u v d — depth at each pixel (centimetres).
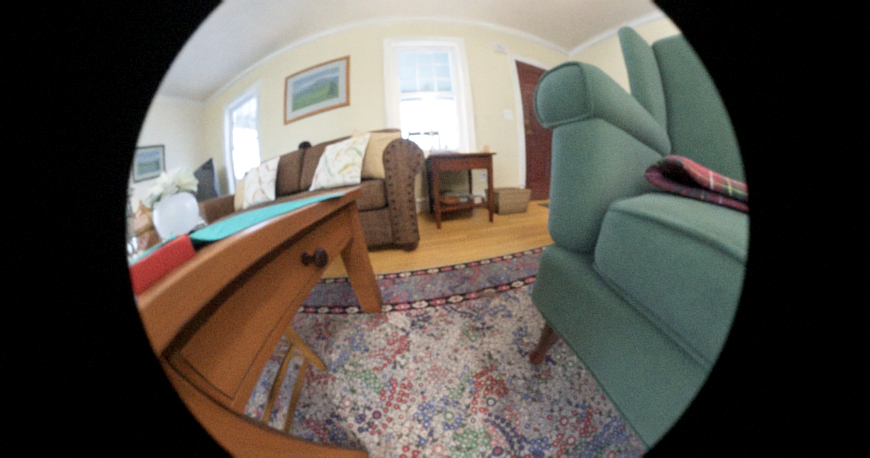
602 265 12.6
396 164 80.2
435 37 119.4
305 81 113.3
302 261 19.7
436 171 118.9
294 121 127.9
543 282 22.9
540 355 27.8
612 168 13.7
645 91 14.6
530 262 75.6
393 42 116.4
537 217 141.8
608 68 88.7
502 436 14.8
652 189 17.9
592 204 15.9
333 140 120.9
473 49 130.6
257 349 7.8
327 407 19.8
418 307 56.3
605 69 93.7
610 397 6.4
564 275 18.5
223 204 79.4
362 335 43.8
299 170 118.3
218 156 107.1
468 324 47.1
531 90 155.7
